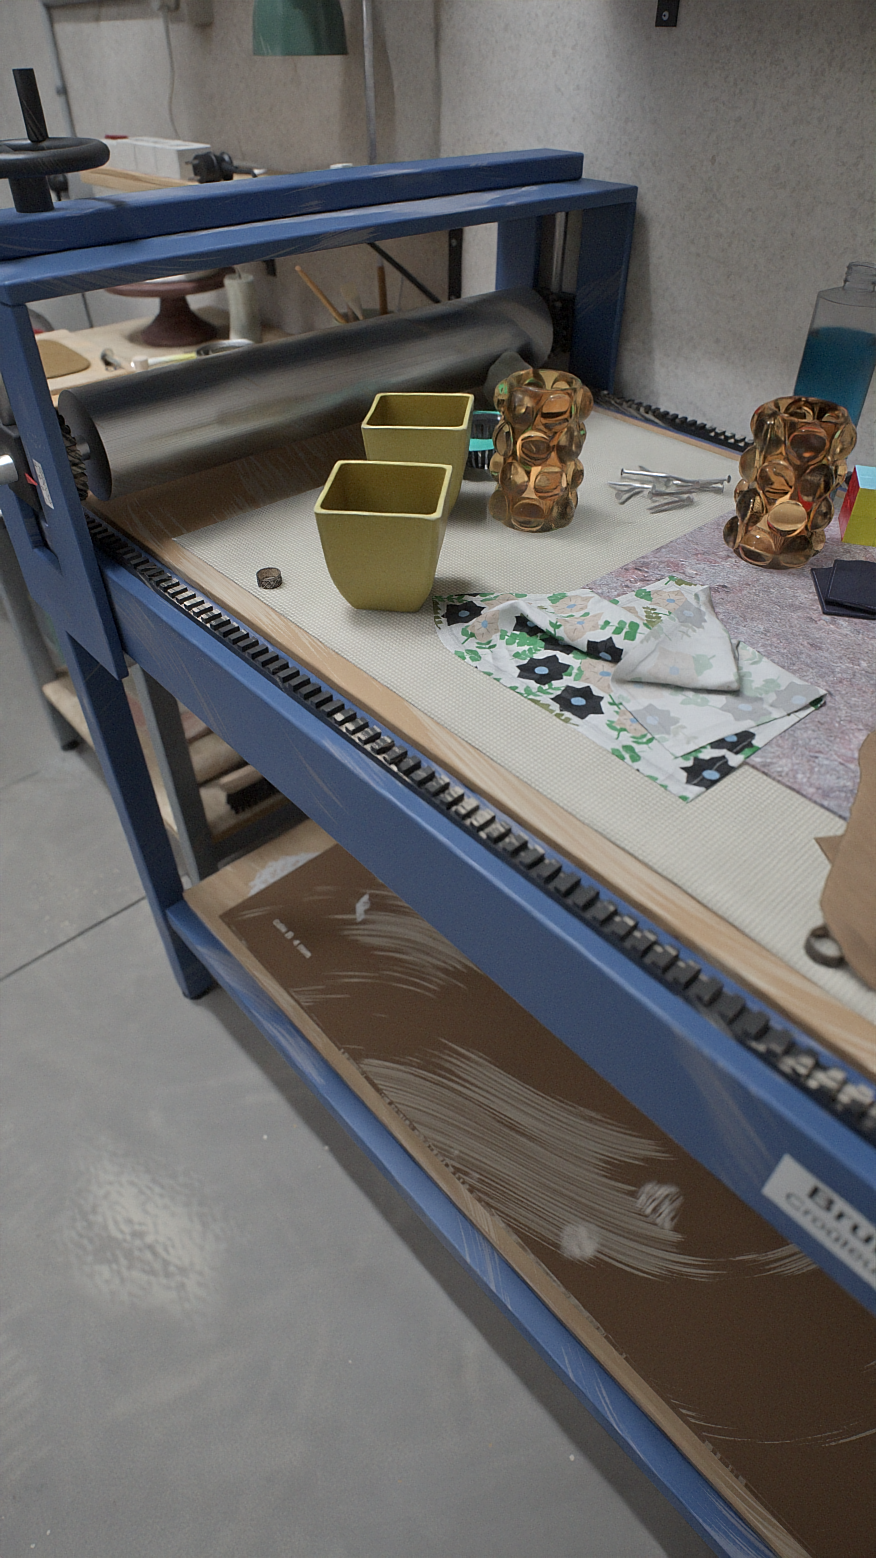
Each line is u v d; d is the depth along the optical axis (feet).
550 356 3.391
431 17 3.269
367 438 2.297
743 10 2.479
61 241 2.040
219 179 3.868
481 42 3.163
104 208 2.070
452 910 1.660
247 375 2.548
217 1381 3.225
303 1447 3.072
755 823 1.579
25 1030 4.358
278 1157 3.886
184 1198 3.743
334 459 2.856
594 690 1.872
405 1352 3.307
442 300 3.915
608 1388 2.583
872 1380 2.527
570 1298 2.718
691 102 2.715
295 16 3.187
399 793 1.660
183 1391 3.198
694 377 3.163
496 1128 3.128
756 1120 1.231
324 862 4.099
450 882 1.613
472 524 2.479
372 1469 3.024
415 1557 2.838
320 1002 3.523
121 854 5.279
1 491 2.558
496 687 1.890
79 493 2.372
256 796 4.747
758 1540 2.302
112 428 2.323
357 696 1.873
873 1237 1.147
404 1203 3.737
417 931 3.798
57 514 2.242
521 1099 3.213
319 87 3.866
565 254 3.327
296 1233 3.639
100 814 5.540
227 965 3.752
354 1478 3.004
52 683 5.617
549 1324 2.717
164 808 4.744
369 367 2.782
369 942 3.751
